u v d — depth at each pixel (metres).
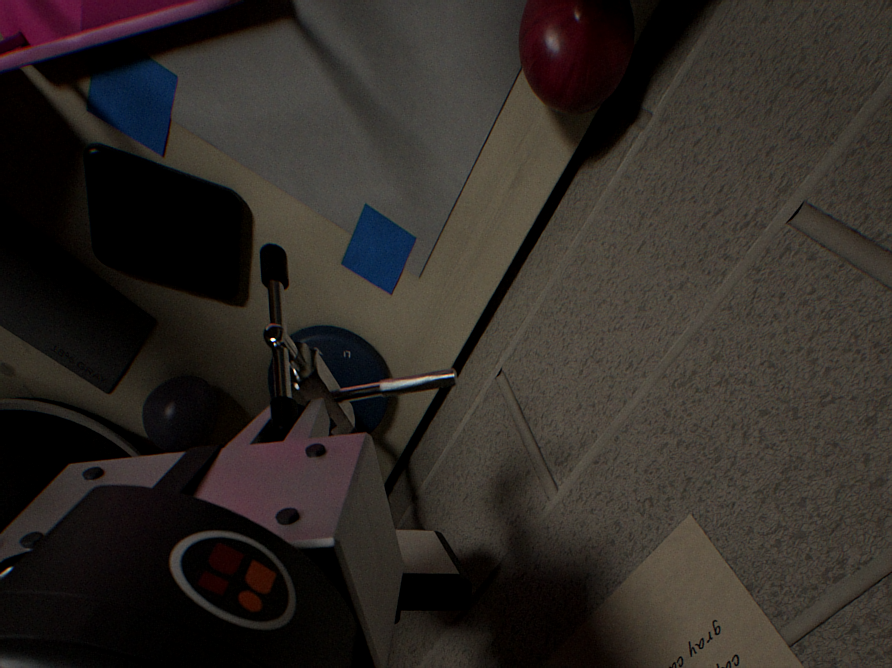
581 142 0.523
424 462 0.661
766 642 0.275
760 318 0.321
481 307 0.574
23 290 0.493
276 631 0.108
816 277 0.298
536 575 0.440
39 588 0.091
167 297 0.519
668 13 0.454
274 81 0.429
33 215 0.461
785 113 0.337
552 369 0.483
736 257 0.345
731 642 0.290
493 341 0.583
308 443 0.191
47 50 0.298
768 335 0.314
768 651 0.274
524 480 0.481
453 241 0.527
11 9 0.371
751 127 0.357
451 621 0.532
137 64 0.410
